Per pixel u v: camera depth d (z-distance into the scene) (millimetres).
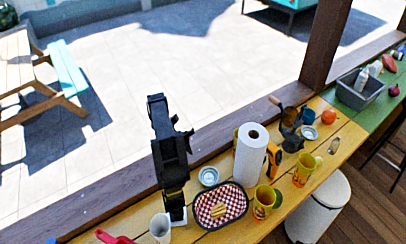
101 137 2486
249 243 767
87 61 3776
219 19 5111
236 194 892
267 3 4425
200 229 806
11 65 2171
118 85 3219
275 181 950
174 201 761
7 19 3662
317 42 1199
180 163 515
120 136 2494
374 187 1973
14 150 2347
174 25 4859
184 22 4986
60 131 2560
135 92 3086
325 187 1311
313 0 4039
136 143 2419
